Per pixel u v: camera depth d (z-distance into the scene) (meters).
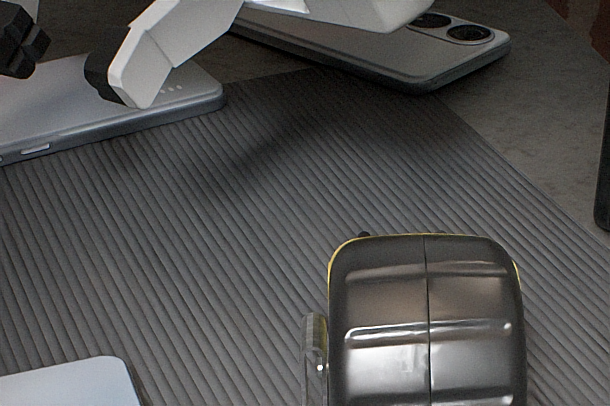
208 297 0.447
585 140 0.548
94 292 0.449
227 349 0.423
